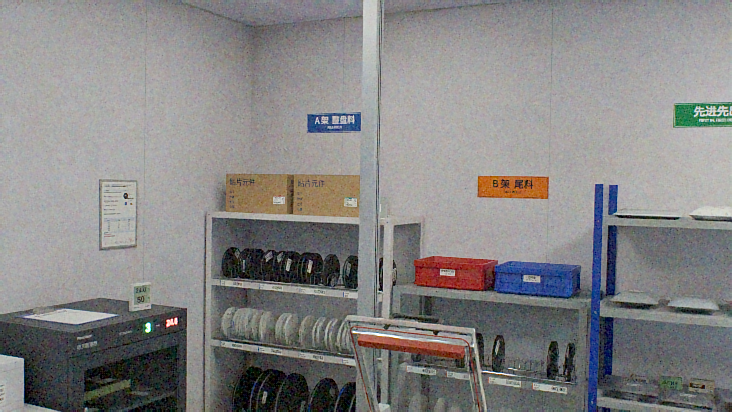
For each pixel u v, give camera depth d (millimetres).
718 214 2856
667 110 3283
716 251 3203
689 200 3249
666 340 3303
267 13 3932
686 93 3246
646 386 3076
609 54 3391
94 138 3238
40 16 2958
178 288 3774
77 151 3155
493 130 3648
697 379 3172
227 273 3962
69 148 3115
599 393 3095
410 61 3842
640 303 3015
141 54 3482
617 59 3375
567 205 3492
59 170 3071
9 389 2446
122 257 3413
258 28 4268
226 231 4126
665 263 3299
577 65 3458
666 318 2882
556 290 3187
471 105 3697
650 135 3318
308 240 4143
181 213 3778
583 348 3055
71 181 3131
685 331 3266
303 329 3734
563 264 3411
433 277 3444
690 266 3252
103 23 3262
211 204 3998
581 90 3452
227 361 4169
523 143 3582
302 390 4044
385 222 3455
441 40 3762
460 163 3729
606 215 3261
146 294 2956
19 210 2900
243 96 4230
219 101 4032
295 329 3848
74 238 3155
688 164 3248
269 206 3833
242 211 3908
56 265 3072
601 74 3409
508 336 3634
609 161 3401
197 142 3875
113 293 3369
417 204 3840
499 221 3644
